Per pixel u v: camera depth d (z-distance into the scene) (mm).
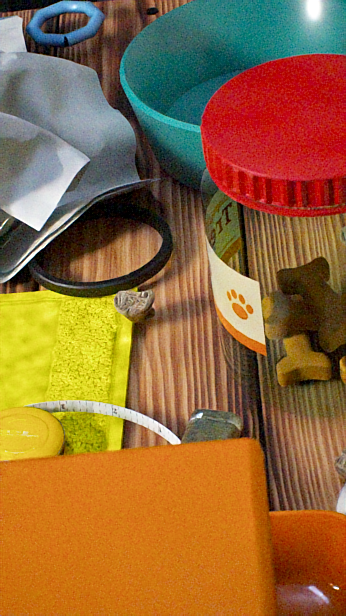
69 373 711
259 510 401
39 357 722
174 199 814
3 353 728
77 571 392
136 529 401
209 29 874
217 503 404
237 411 683
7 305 755
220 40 879
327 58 644
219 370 706
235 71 890
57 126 795
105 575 390
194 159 788
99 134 803
